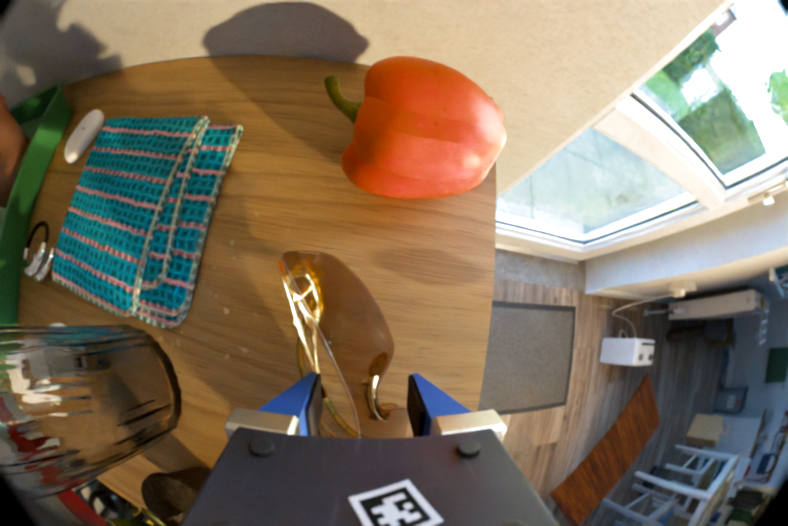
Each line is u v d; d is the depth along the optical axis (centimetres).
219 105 17.1
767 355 80.1
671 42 9.1
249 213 15.9
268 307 14.9
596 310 113.2
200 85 17.2
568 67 16.0
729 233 43.0
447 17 14.7
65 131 13.6
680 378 117.6
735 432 75.5
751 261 35.7
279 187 16.5
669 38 8.9
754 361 98.5
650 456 100.1
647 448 101.1
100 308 12.2
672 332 116.4
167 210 14.0
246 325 14.4
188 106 16.7
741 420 75.2
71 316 11.2
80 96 14.6
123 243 12.6
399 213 17.5
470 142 11.7
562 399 99.7
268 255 15.5
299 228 16.2
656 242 76.4
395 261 16.7
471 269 17.5
